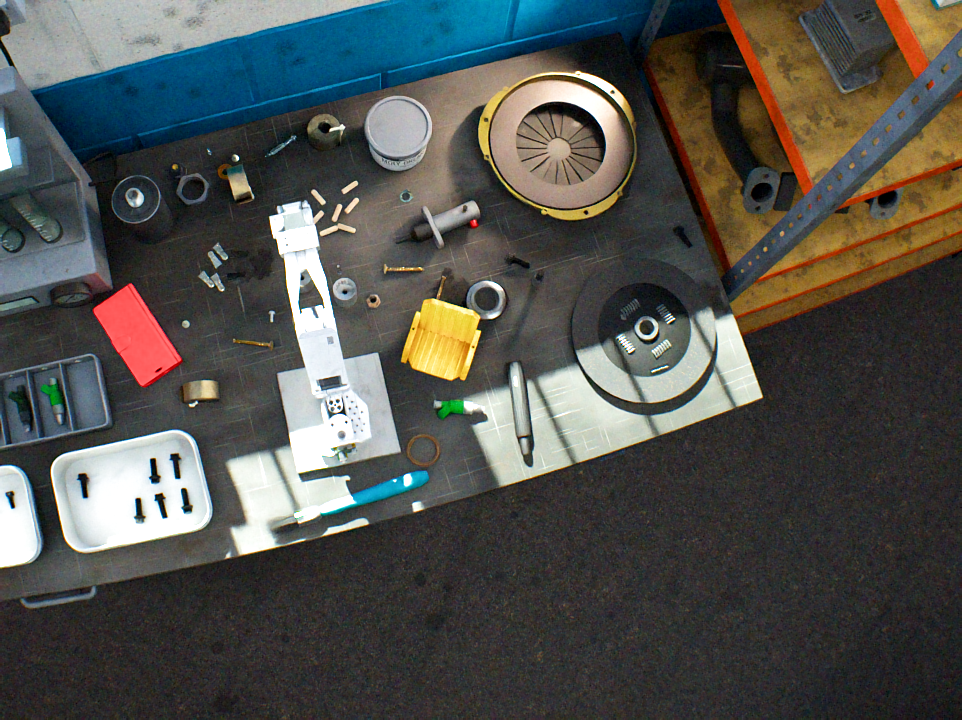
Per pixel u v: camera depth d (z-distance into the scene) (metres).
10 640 2.092
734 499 2.269
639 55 1.839
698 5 1.830
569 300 1.564
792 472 2.293
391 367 1.518
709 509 2.260
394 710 2.058
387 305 1.559
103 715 2.026
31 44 1.343
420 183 1.644
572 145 1.671
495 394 1.501
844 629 2.114
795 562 2.195
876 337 2.437
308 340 1.275
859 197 1.303
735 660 2.096
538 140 1.674
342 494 1.434
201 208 1.622
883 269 2.393
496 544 2.231
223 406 1.487
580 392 1.502
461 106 1.703
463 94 1.713
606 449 1.465
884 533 2.215
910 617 2.116
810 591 2.162
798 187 1.712
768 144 1.746
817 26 1.373
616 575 2.196
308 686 2.080
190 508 1.403
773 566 2.193
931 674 2.044
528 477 1.447
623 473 2.302
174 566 1.381
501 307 1.539
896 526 2.222
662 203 1.633
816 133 1.336
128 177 1.512
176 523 1.405
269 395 1.496
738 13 1.416
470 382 1.509
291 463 1.453
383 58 1.684
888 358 2.412
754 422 2.350
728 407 1.490
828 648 2.096
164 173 1.646
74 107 1.534
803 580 2.175
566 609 2.163
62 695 2.041
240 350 1.525
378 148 1.584
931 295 2.484
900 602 2.135
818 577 2.176
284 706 2.057
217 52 1.516
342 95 1.763
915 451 2.304
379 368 1.503
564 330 1.544
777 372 2.403
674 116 1.767
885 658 2.074
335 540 2.232
